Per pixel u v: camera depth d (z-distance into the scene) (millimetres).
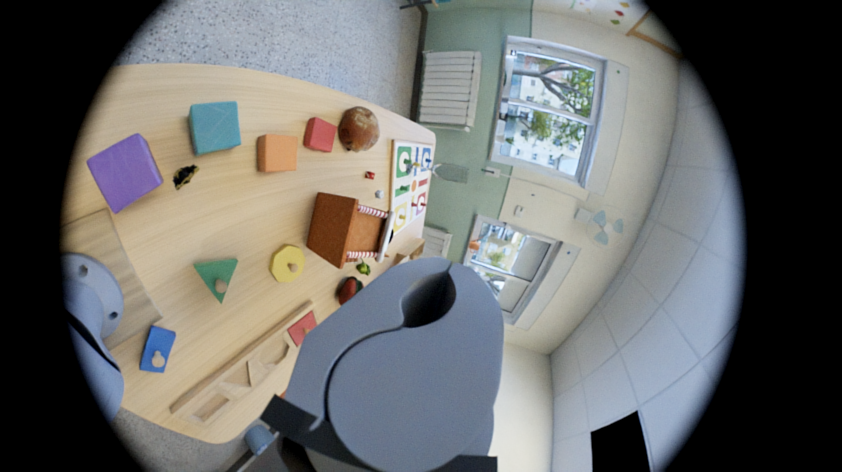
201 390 143
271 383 311
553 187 1372
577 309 1623
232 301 215
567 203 1350
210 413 151
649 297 722
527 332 2098
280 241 283
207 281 166
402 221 716
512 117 1310
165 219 107
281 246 287
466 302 74
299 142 249
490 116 1390
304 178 287
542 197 1465
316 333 51
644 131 631
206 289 172
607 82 656
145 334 84
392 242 722
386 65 1108
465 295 80
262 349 277
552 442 962
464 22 984
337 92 265
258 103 162
